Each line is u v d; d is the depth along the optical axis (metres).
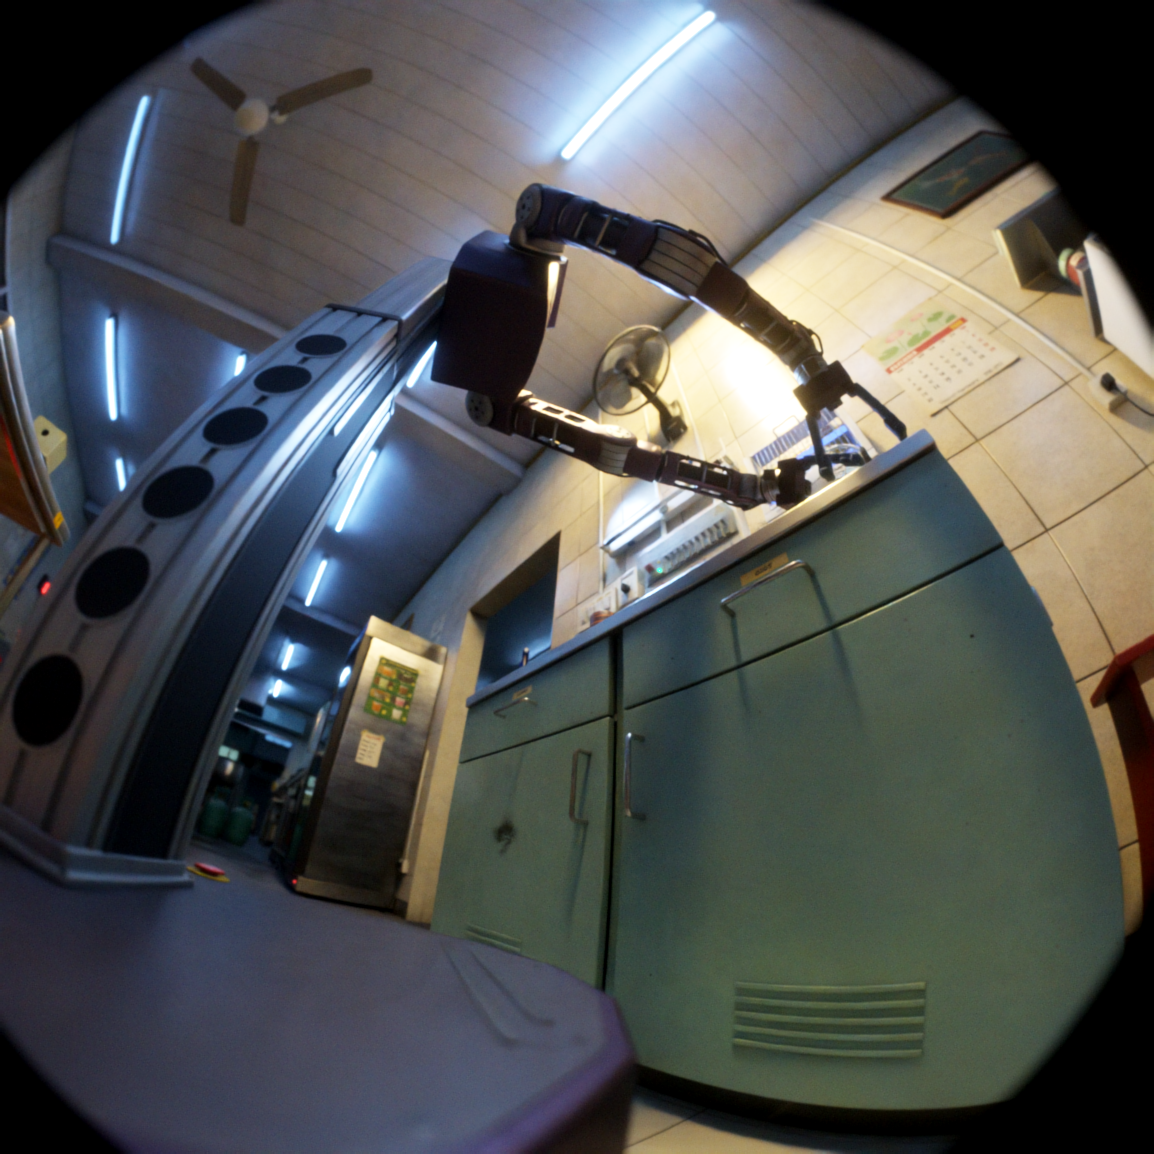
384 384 0.524
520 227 0.608
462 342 0.685
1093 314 0.325
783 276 1.523
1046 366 0.507
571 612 1.925
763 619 0.586
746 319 0.544
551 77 1.207
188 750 0.261
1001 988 0.162
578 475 2.504
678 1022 0.400
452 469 3.574
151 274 1.903
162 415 3.096
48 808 0.134
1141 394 0.276
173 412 3.079
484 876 0.878
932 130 0.761
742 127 1.283
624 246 0.483
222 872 0.339
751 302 0.501
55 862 0.121
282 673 7.874
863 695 0.421
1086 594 0.412
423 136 1.504
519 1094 0.082
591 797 0.727
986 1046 0.137
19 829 0.118
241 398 0.327
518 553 2.780
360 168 1.638
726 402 1.570
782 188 1.517
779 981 0.342
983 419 0.664
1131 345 0.247
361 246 2.060
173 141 1.181
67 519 3.722
